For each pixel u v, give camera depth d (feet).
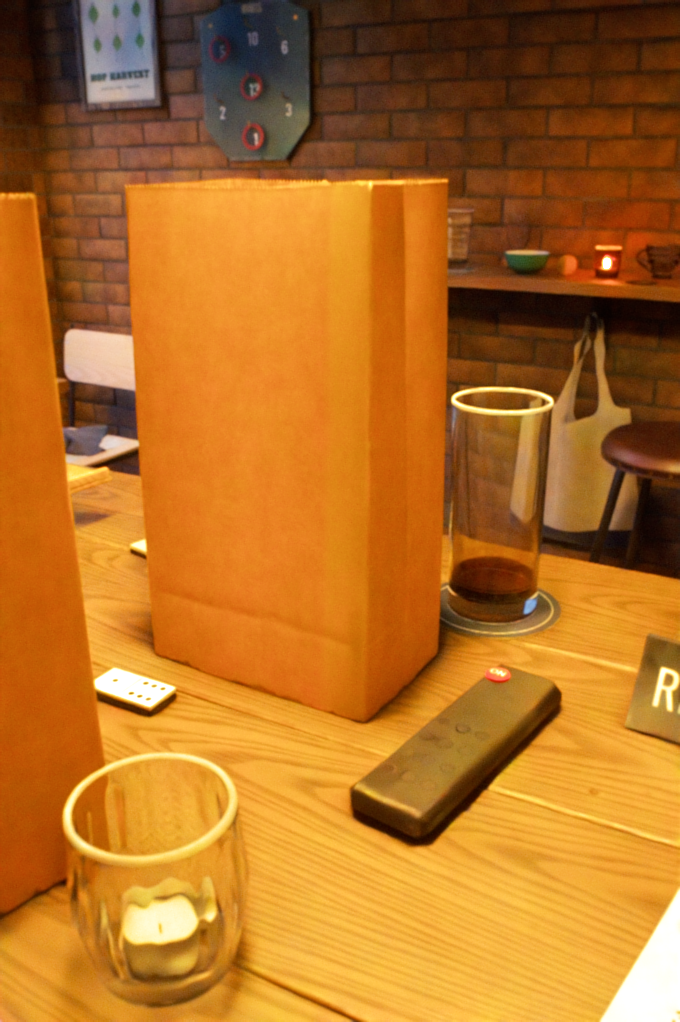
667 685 1.634
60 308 11.253
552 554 9.089
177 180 9.851
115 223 10.436
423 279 1.578
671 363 7.974
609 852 1.366
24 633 1.176
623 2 7.263
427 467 1.709
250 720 1.704
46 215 10.888
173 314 1.649
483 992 1.134
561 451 8.302
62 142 10.446
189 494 1.753
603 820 1.435
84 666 1.261
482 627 2.027
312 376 1.551
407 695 1.781
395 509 1.633
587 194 7.872
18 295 1.060
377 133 8.611
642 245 7.786
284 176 9.221
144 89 9.657
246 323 1.599
